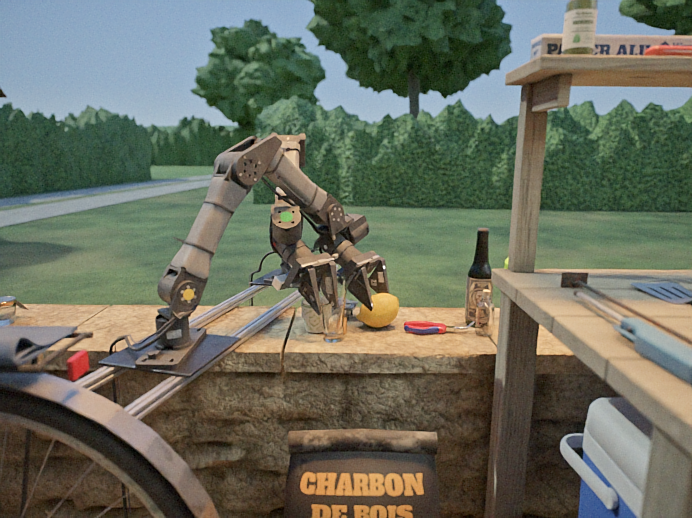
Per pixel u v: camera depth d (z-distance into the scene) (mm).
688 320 667
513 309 925
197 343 979
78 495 1101
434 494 891
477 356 1024
